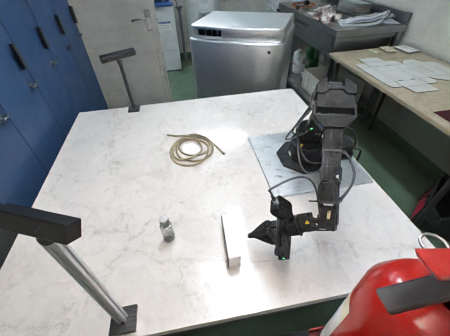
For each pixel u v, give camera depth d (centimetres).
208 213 84.2
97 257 73.7
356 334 32.7
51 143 119.9
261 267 69.6
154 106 141.6
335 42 198.8
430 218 154.0
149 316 61.5
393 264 31.9
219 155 106.9
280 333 123.0
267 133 117.7
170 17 336.5
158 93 228.4
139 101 229.5
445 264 18.3
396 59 181.5
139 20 188.6
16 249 76.7
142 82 219.0
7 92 95.0
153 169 101.8
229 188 92.4
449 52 171.6
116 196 91.5
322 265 69.4
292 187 90.3
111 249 75.5
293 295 63.9
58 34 143.7
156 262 71.9
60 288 67.4
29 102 107.6
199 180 96.1
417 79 154.8
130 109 137.6
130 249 75.3
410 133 211.4
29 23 116.3
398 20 203.8
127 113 136.8
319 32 217.7
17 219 32.9
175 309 62.4
